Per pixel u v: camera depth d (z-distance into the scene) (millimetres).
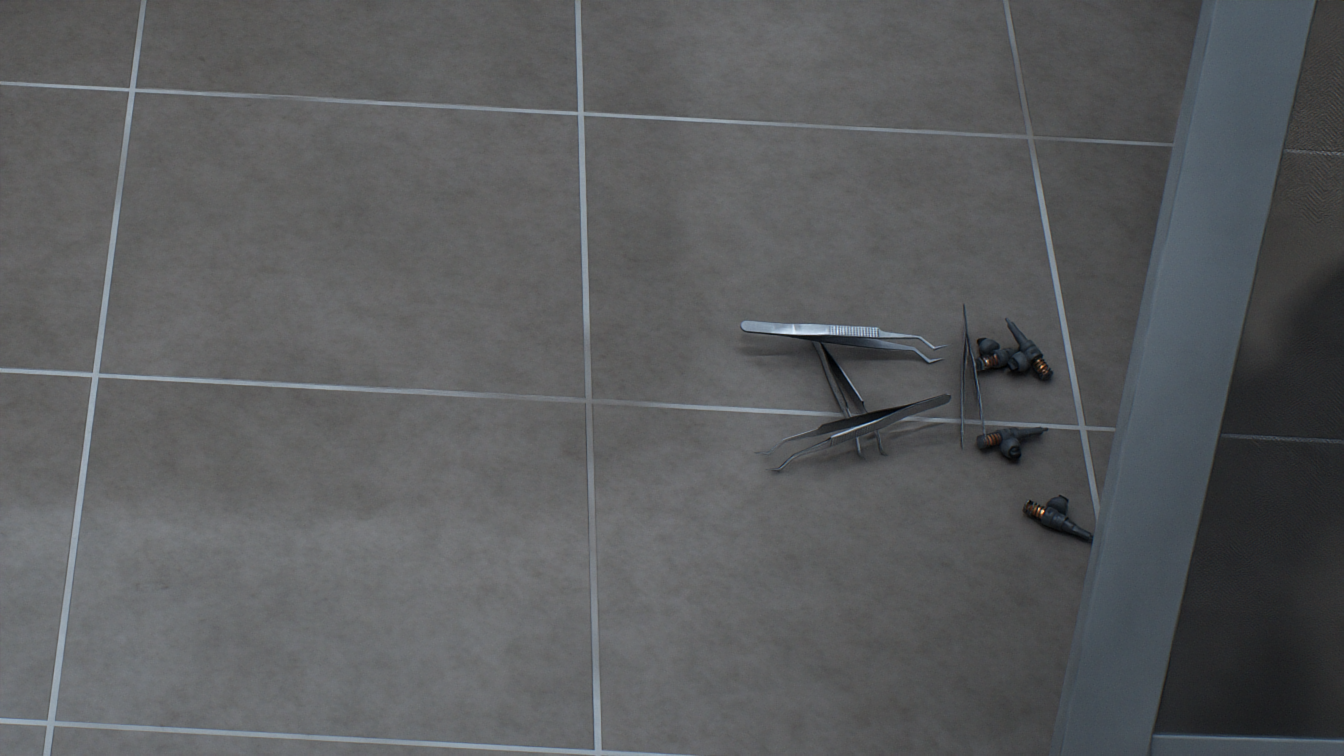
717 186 2819
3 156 2815
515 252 2749
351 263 2732
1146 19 3010
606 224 2779
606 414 2614
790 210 2800
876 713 2399
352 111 2875
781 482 2566
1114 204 2820
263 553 2492
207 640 2428
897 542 2524
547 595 2471
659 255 2753
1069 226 2797
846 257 2759
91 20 2955
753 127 2878
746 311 2707
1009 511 2552
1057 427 2621
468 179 2815
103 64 2910
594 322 2691
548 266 2738
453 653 2427
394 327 2678
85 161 2814
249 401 2610
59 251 2730
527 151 2844
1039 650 2449
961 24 2994
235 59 2921
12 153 2818
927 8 3010
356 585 2472
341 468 2560
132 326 2668
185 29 2950
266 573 2478
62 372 2627
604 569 2493
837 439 2580
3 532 2499
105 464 2554
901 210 2805
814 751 2371
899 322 2703
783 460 2583
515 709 2390
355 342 2663
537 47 2949
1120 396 2649
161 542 2497
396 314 2689
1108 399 2646
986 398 2642
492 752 2360
